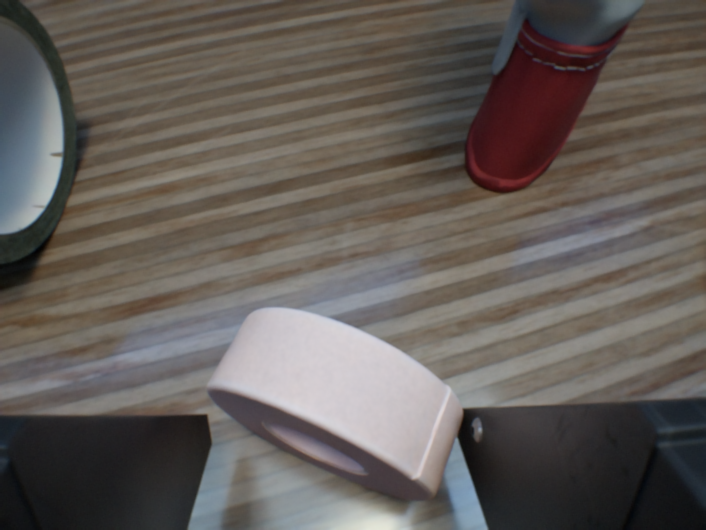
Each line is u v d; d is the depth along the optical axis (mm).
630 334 193
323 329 121
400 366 119
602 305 200
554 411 81
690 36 297
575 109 199
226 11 303
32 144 220
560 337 193
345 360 117
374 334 194
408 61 277
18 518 53
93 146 245
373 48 283
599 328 195
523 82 183
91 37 292
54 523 60
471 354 189
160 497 100
